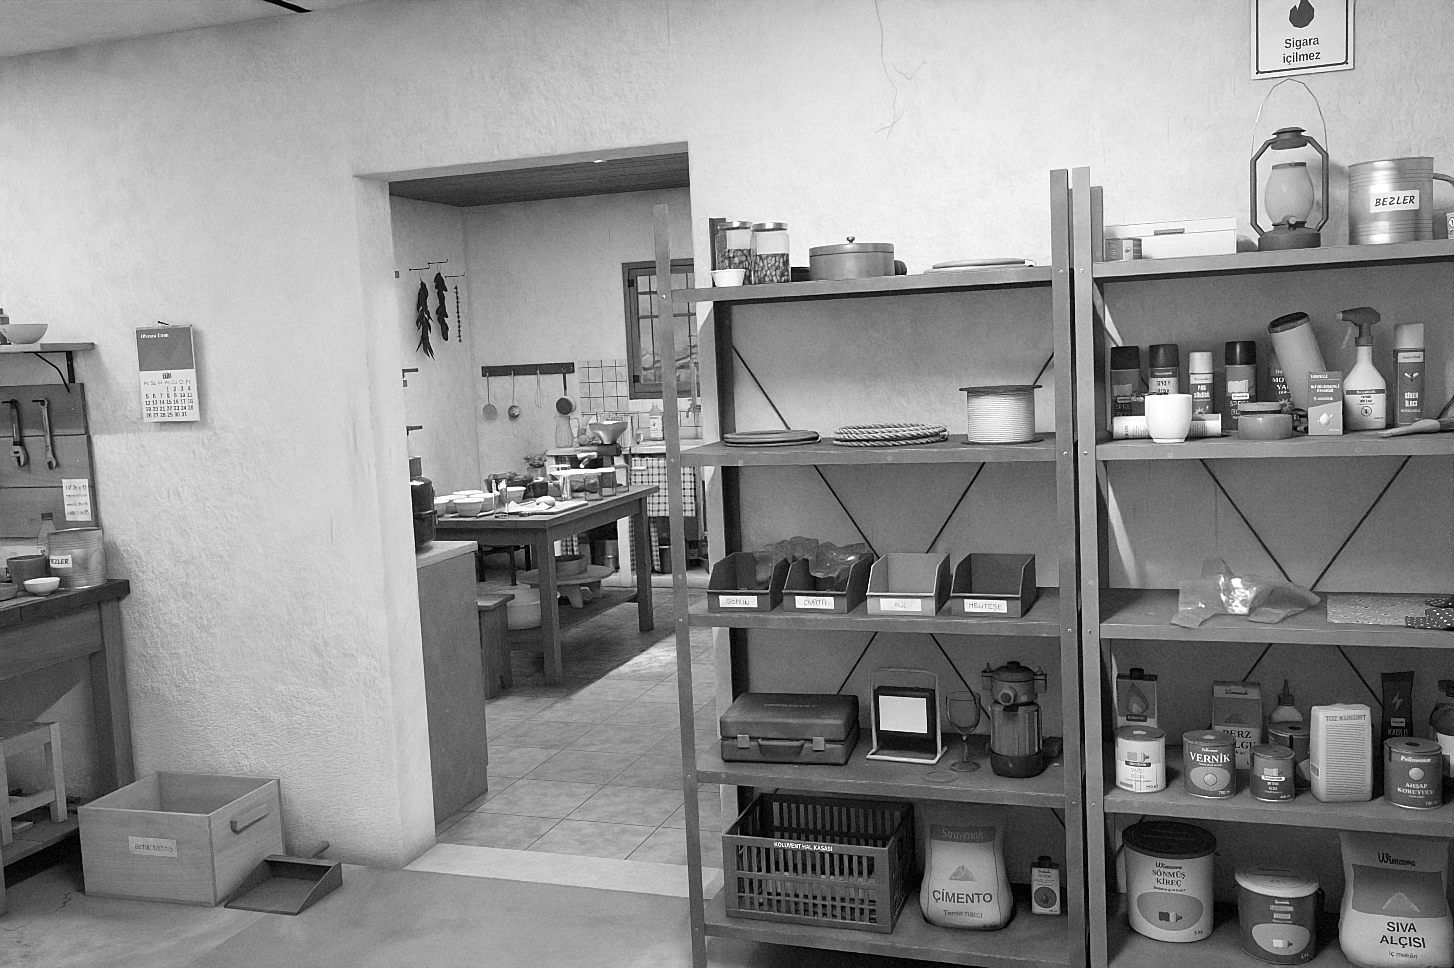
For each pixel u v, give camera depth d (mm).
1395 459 2849
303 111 3658
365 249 3693
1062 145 3005
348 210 3645
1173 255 2735
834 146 3180
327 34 3606
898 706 3043
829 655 3324
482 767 4440
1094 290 3007
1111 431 2787
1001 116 3042
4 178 4032
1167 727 3068
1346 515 2893
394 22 3535
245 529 3880
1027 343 3080
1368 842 2758
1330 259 2487
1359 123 2804
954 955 2880
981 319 3108
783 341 3274
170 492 3955
